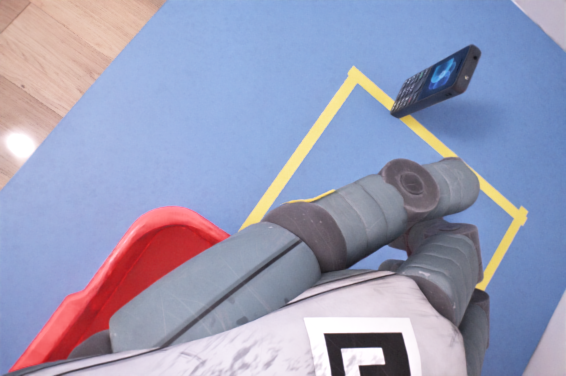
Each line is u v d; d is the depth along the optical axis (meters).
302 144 0.462
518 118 0.539
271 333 0.066
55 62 1.051
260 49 0.457
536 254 0.533
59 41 1.056
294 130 0.461
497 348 0.509
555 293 0.536
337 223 0.095
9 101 1.018
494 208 0.521
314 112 0.469
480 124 0.524
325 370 0.064
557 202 0.547
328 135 0.471
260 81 0.455
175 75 0.432
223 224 0.435
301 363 0.063
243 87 0.450
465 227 0.125
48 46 1.049
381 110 0.490
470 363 0.096
